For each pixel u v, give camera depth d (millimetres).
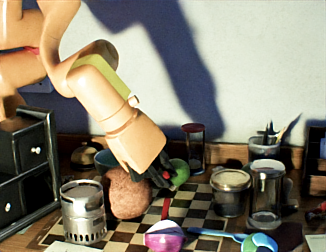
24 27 1320
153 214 1219
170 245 1015
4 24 1286
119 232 1143
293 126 1424
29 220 1169
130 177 1150
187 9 1393
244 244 1003
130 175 1096
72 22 1474
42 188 1260
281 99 1410
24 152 1157
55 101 1558
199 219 1191
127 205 1143
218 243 1091
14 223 1140
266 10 1349
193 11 1392
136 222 1184
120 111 1032
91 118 1548
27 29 1327
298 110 1408
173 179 1310
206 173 1430
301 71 1375
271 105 1420
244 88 1423
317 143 1327
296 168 1436
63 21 1124
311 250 1024
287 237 1100
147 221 1188
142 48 1452
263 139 1401
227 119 1459
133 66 1473
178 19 1407
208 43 1408
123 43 1460
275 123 1433
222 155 1472
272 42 1370
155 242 1021
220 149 1468
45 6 1097
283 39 1361
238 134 1465
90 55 1015
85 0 1446
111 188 1146
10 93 1351
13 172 1149
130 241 1107
